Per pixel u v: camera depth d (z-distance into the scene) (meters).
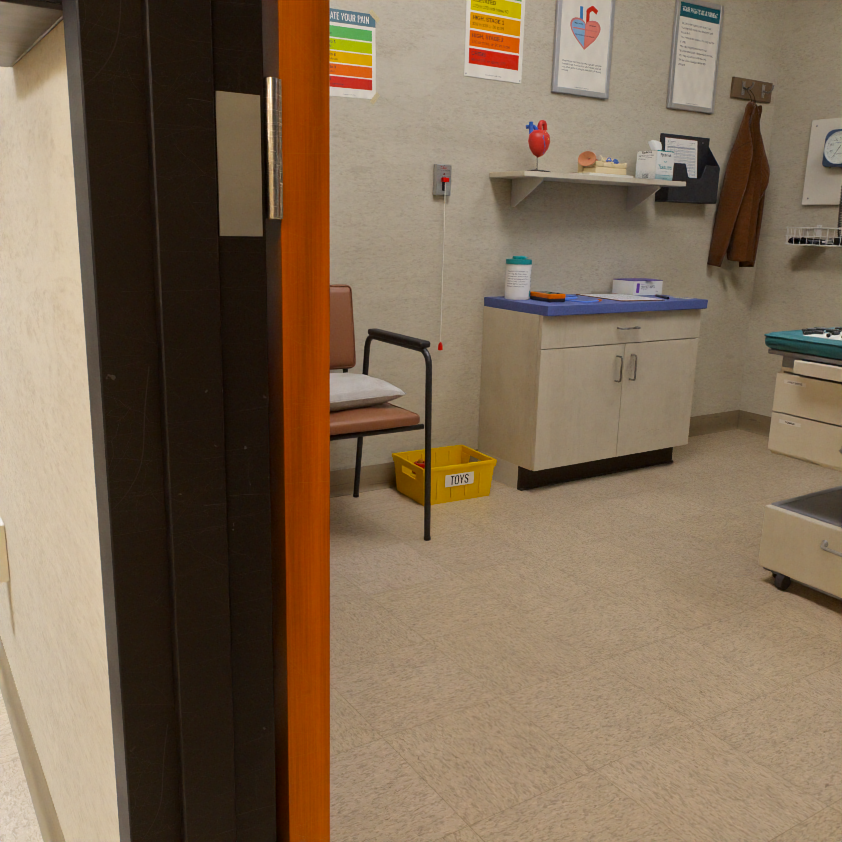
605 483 3.515
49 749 1.345
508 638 2.179
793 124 4.101
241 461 0.758
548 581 2.534
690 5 3.715
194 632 0.750
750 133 3.966
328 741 0.873
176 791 0.793
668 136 3.819
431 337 3.356
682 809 1.556
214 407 0.716
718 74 3.917
